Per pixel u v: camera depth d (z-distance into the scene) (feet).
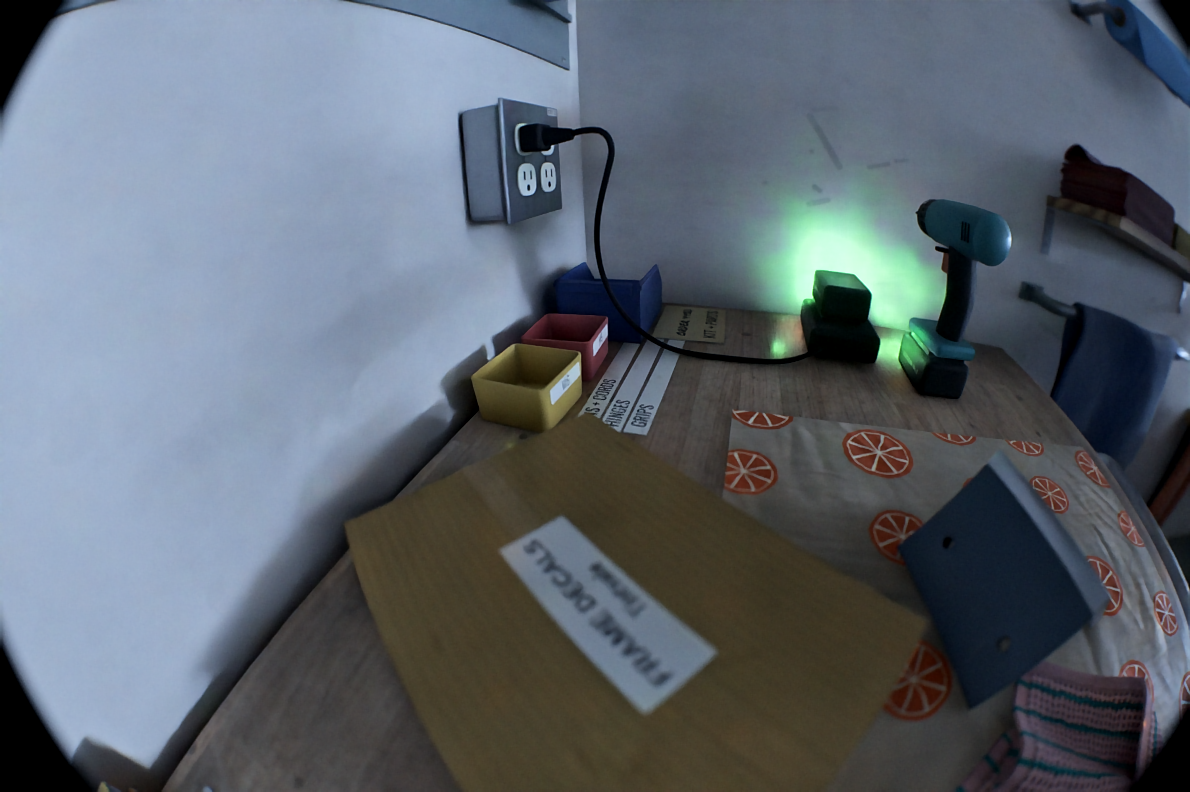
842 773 0.341
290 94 0.508
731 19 1.376
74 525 0.196
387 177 0.832
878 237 1.664
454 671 0.450
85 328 0.239
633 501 0.751
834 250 1.771
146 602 0.304
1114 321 1.025
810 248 1.807
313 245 0.678
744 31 1.391
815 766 0.300
